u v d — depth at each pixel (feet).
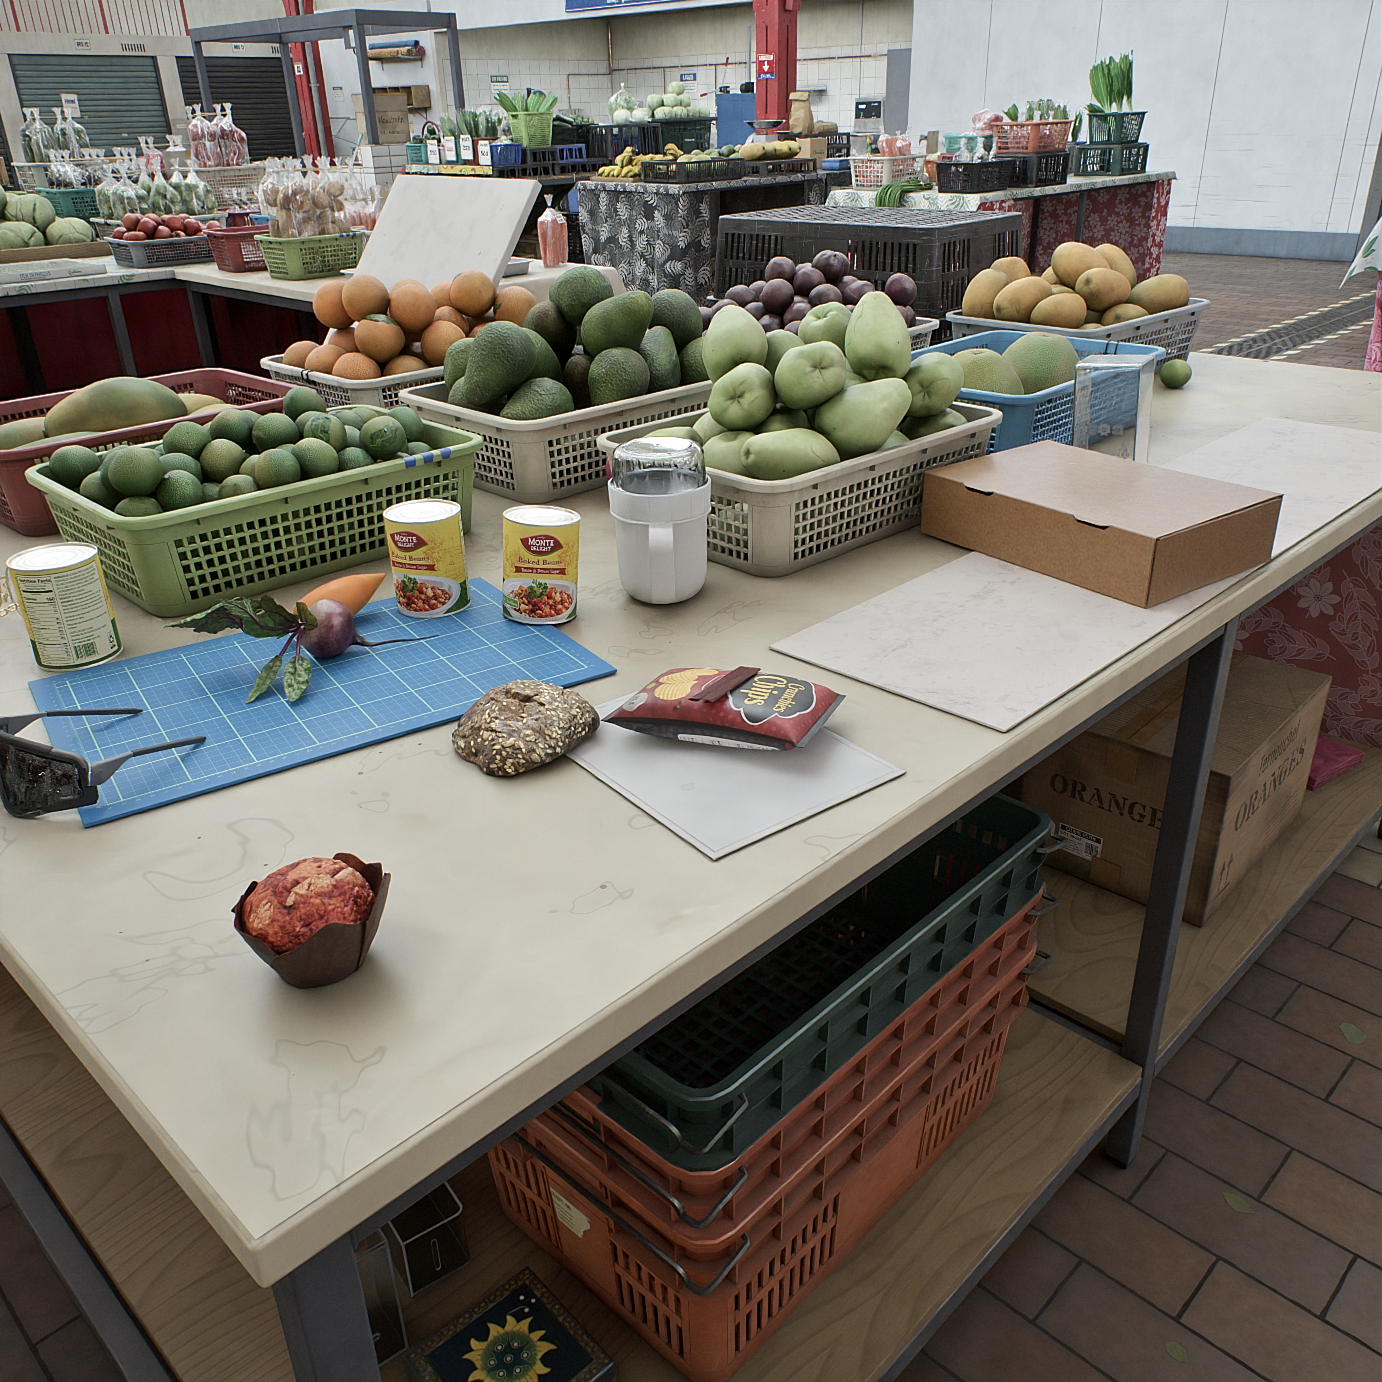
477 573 4.420
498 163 29.767
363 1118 2.037
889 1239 4.444
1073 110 37.327
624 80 64.400
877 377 4.650
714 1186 3.453
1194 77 34.636
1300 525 4.636
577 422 5.124
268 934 2.245
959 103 39.852
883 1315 4.169
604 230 26.738
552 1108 3.677
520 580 3.867
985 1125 4.923
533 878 2.658
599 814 2.892
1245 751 5.861
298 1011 2.284
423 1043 2.196
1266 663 6.751
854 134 53.552
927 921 3.910
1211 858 5.878
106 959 2.437
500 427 4.992
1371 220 33.369
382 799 2.977
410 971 2.381
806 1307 4.203
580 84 63.728
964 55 39.194
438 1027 2.234
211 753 3.187
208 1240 4.518
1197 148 35.196
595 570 4.416
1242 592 4.103
